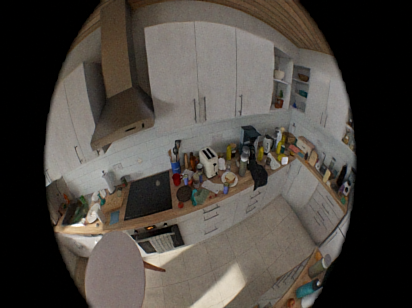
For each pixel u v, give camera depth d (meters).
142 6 0.547
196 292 1.093
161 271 1.201
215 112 0.990
